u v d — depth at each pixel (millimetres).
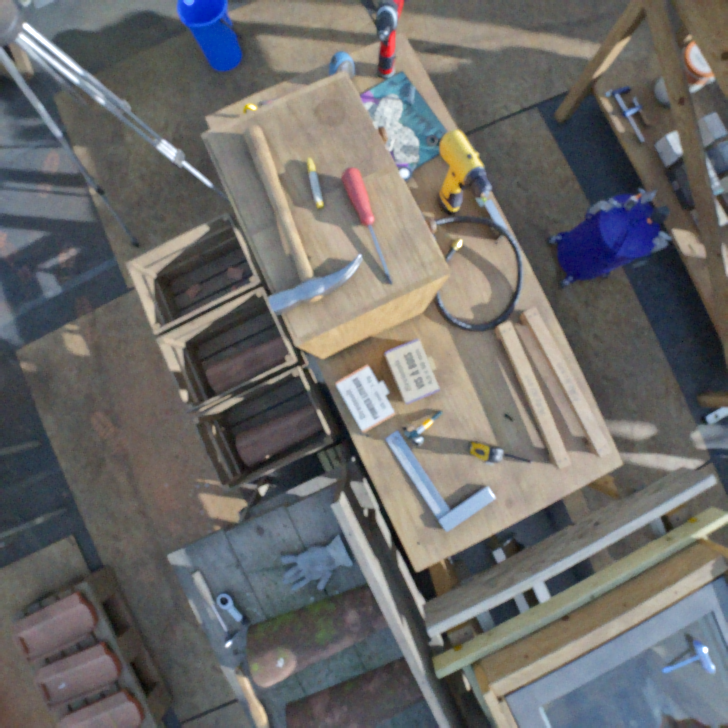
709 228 1254
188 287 1663
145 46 1731
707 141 1460
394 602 796
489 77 1725
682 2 1033
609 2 1754
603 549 1385
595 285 1678
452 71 1725
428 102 841
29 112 1711
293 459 1342
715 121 1432
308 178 522
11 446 1506
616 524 774
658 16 1084
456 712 868
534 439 805
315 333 511
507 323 780
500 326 780
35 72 1722
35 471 1625
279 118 526
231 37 1585
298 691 898
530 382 775
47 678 1392
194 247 1492
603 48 1327
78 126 1699
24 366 1639
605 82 1509
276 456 1629
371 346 812
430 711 897
